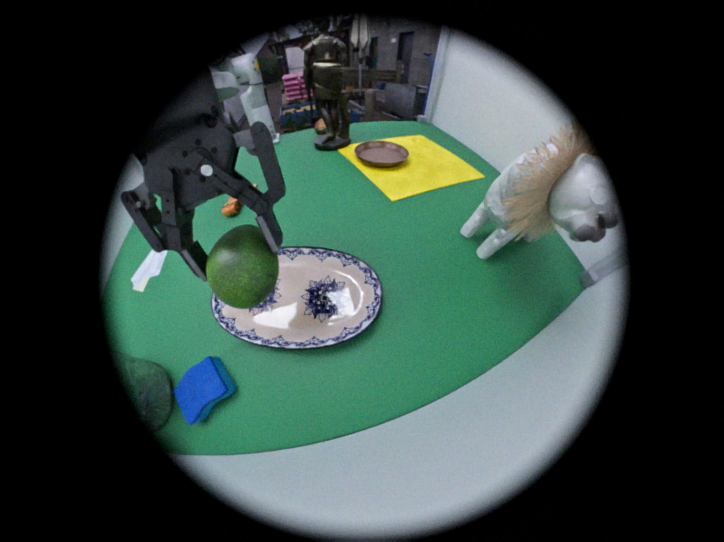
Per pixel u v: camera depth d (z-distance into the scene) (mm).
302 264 298
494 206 243
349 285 282
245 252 125
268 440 178
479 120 494
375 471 99
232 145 91
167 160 73
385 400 213
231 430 178
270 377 221
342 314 260
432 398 213
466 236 344
